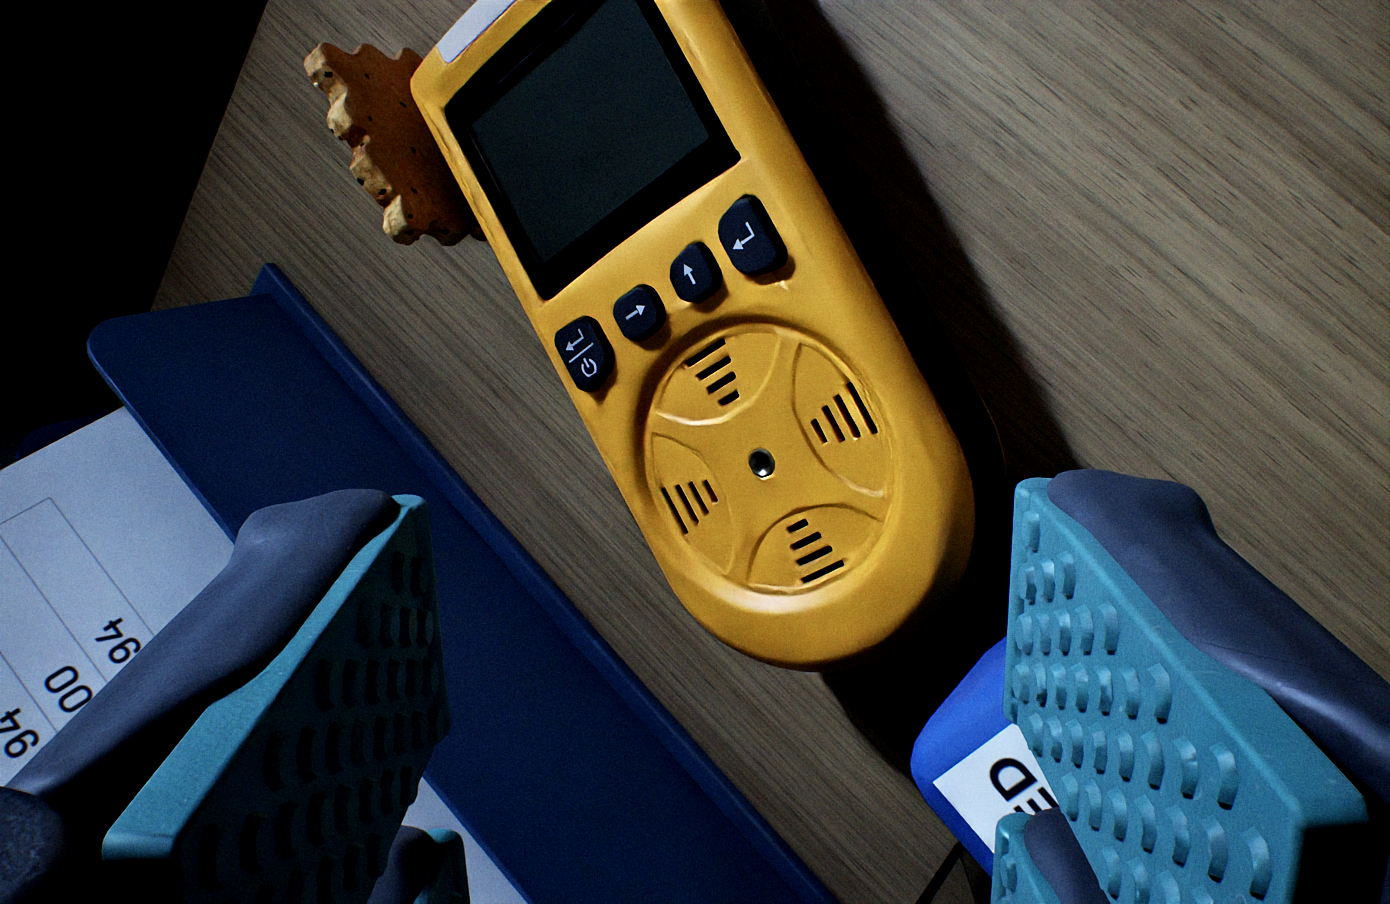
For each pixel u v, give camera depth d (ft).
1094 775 0.259
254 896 0.197
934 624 0.817
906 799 0.857
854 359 0.671
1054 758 0.288
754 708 0.905
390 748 0.270
